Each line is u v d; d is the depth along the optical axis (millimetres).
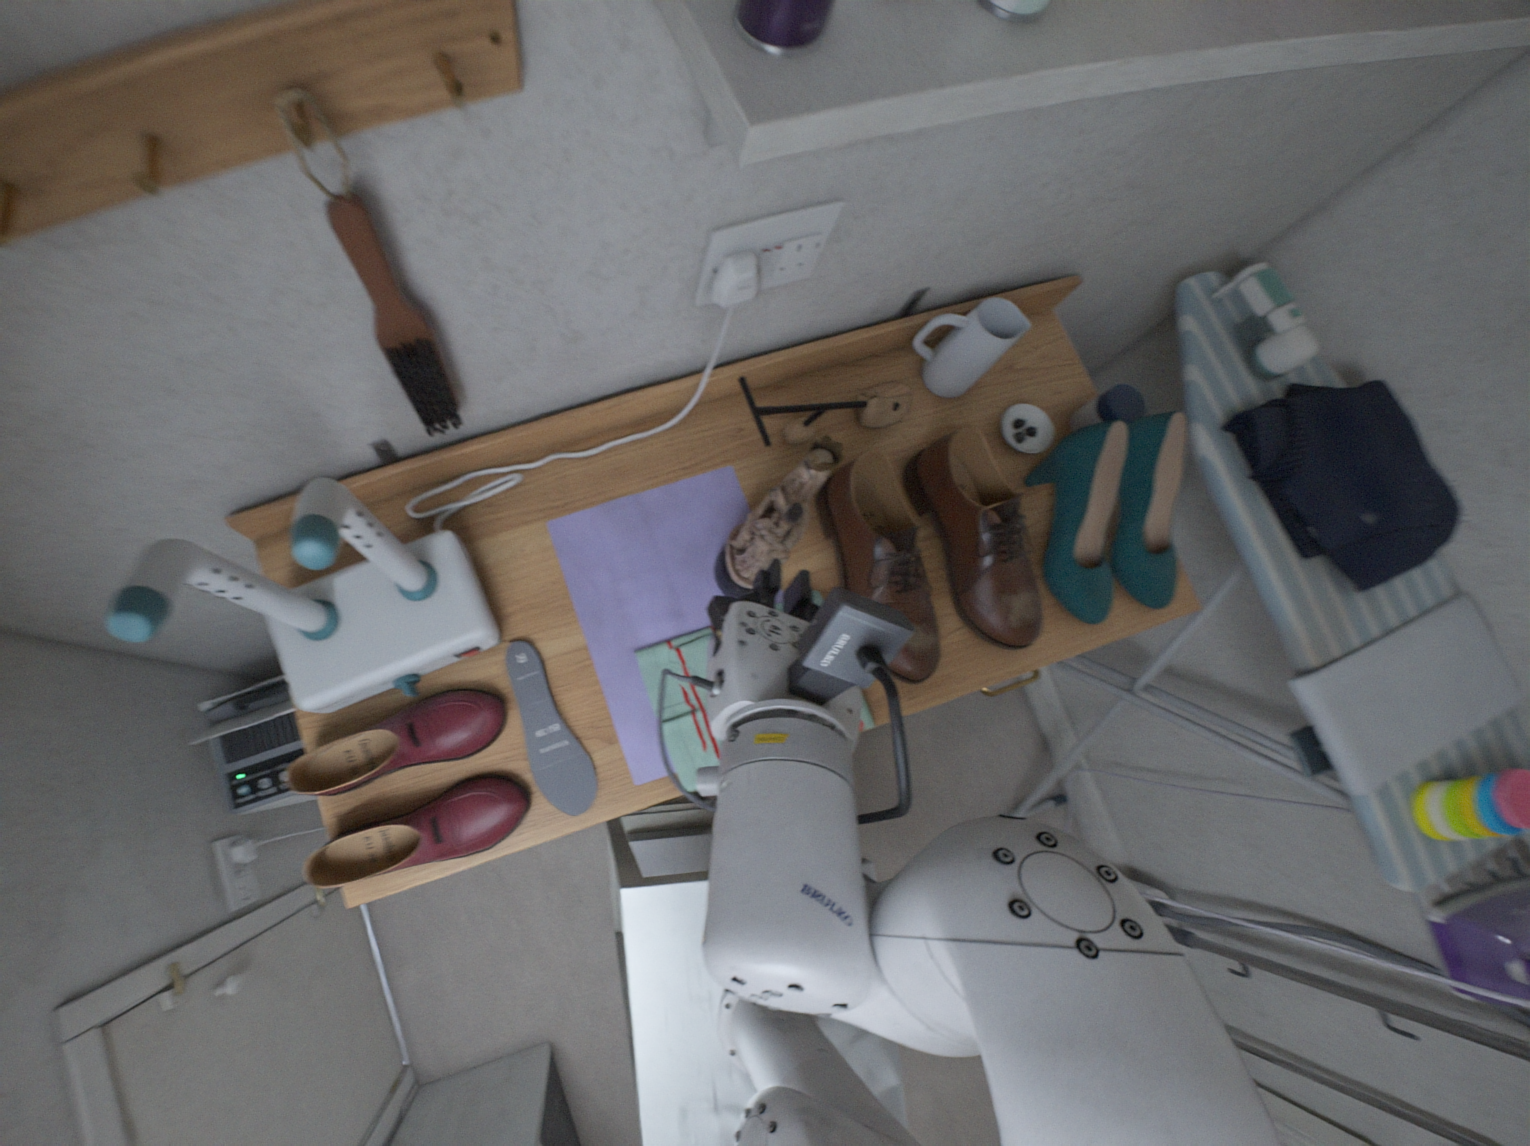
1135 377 1001
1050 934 149
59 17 222
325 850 585
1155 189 567
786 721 271
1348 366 714
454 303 456
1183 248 704
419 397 490
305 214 347
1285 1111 1069
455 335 491
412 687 592
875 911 225
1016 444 684
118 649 879
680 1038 600
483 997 1398
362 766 604
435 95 294
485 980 1403
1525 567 609
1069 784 1445
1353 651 632
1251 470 661
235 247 352
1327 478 618
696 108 358
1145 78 257
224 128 276
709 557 663
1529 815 547
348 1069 1133
